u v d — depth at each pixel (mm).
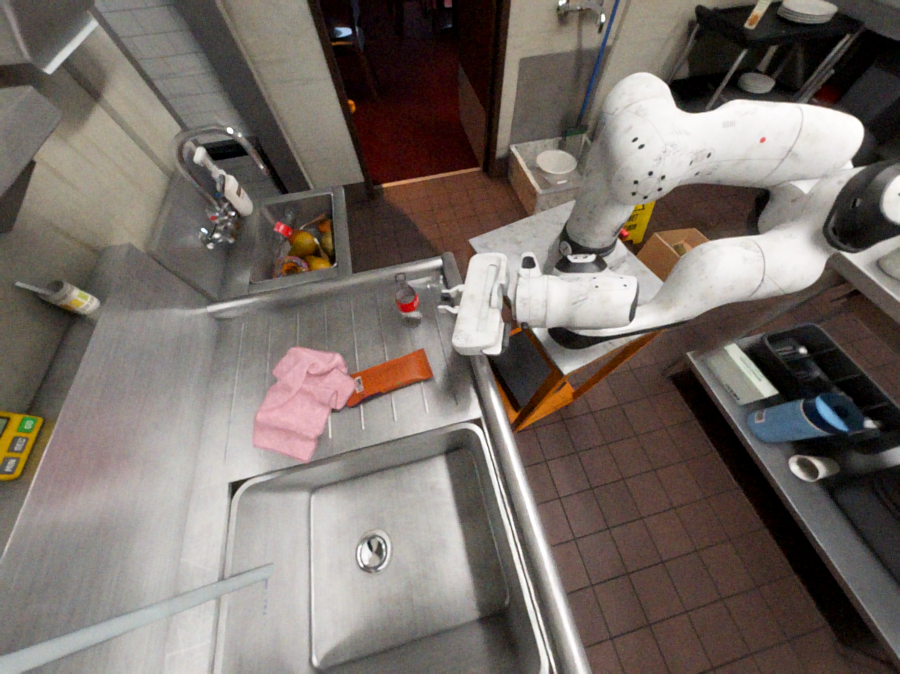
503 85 1864
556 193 1948
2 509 345
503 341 461
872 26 1645
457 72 3364
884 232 387
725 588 1142
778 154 419
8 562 326
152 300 576
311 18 1422
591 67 1893
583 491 1313
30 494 354
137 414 498
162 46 1383
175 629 469
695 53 1978
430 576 738
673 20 1788
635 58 1916
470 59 2146
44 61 456
